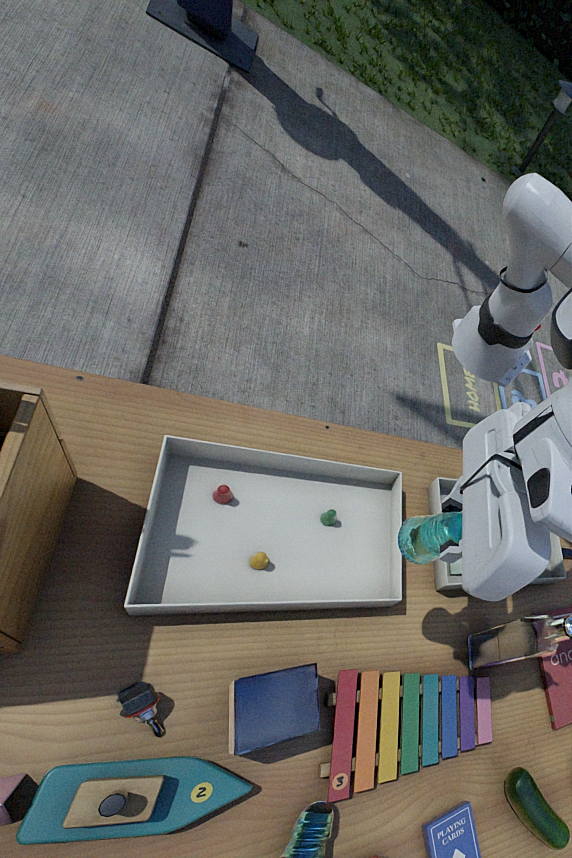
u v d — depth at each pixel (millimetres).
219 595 551
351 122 2139
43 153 1265
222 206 1548
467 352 950
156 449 570
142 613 494
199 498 577
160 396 595
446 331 1997
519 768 664
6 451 355
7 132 1230
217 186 1566
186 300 1354
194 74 1685
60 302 1158
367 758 567
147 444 567
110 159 1374
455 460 859
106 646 477
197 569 547
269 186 1703
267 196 1680
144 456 560
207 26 1775
